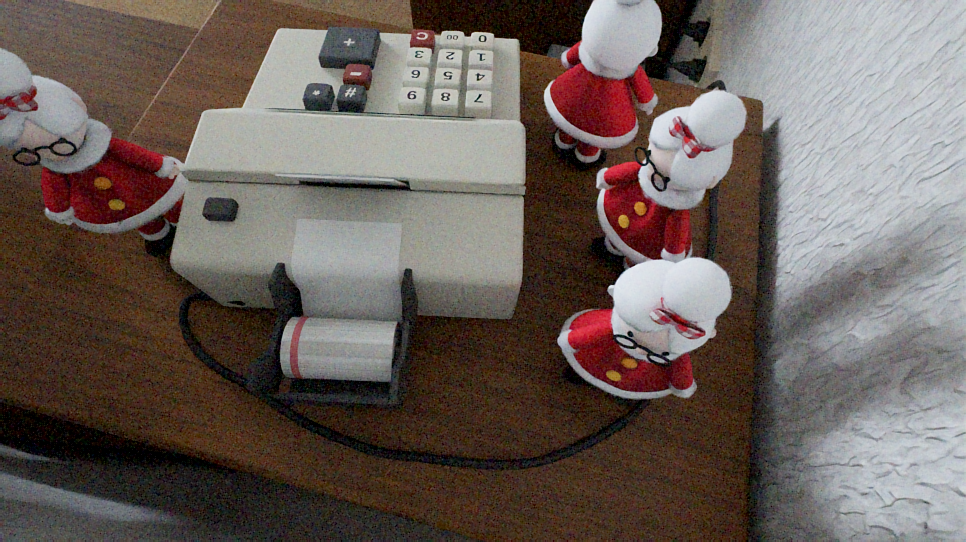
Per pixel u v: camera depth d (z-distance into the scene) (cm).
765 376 33.1
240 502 51.9
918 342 21.5
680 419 30.4
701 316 17.4
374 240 26.6
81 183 26.5
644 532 27.9
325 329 25.8
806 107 36.4
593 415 30.4
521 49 95.7
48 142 23.2
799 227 33.3
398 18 139.3
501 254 26.6
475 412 30.3
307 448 29.3
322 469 28.9
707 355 32.0
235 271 26.6
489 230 27.0
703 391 31.1
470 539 77.8
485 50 36.7
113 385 30.6
